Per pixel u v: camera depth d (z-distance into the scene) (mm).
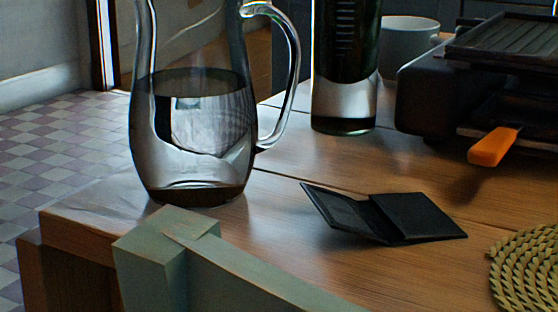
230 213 591
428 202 604
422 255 528
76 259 653
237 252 274
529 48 697
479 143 608
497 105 752
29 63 3345
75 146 2874
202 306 280
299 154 713
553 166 687
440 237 549
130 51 3903
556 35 752
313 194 575
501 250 534
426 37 881
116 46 3575
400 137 759
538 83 831
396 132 774
